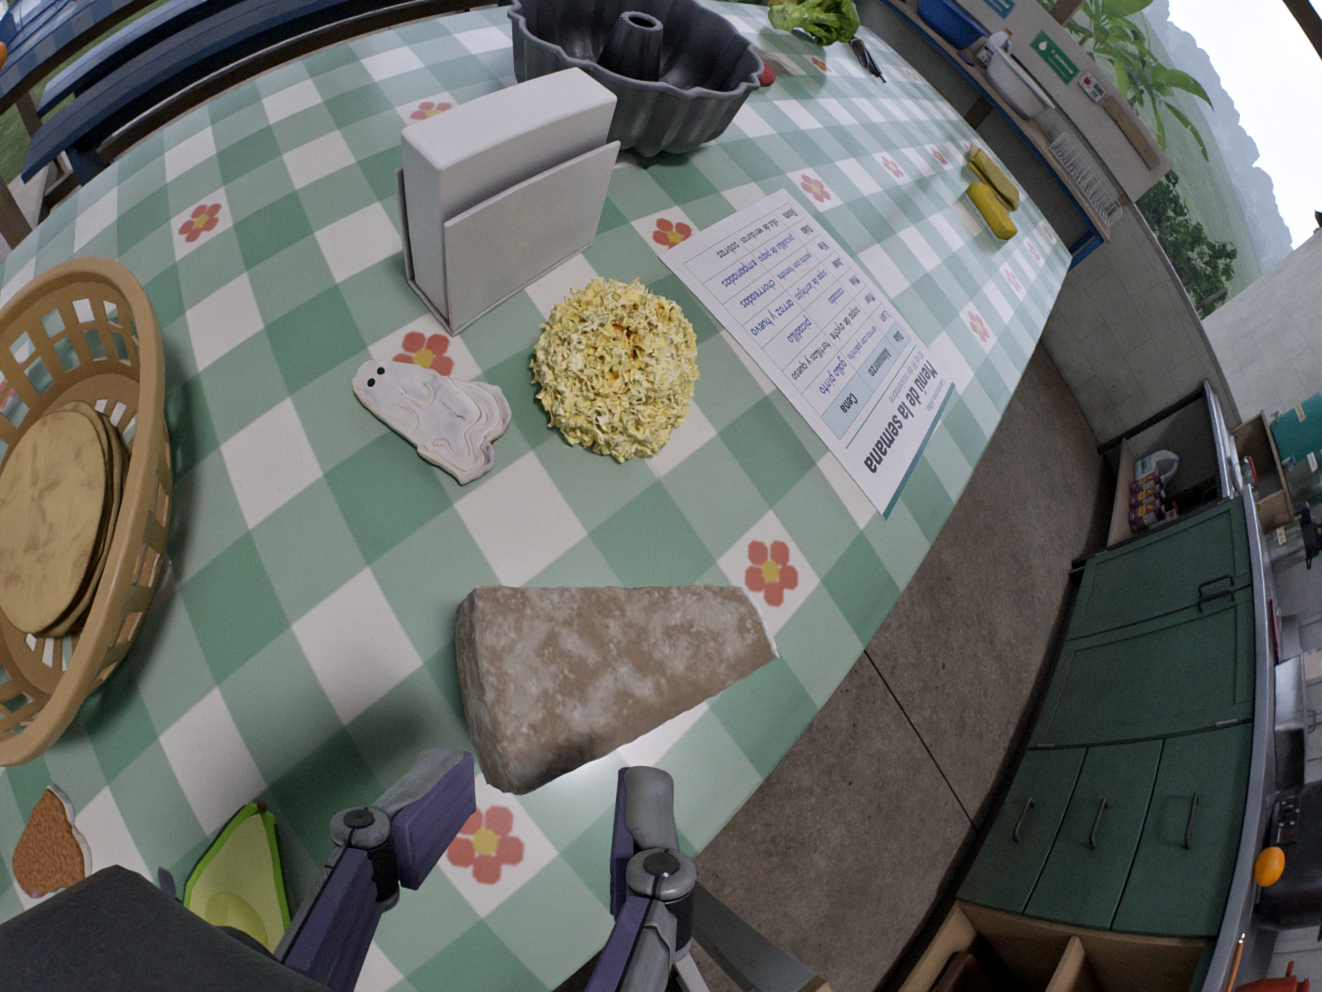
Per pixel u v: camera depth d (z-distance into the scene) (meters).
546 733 0.146
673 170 0.440
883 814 1.082
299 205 0.304
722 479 0.343
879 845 1.051
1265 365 1.532
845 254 0.482
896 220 0.558
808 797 1.041
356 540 0.254
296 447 0.256
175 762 0.174
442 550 0.270
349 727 0.222
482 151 0.217
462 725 0.244
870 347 0.442
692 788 0.271
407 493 0.273
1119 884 0.582
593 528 0.303
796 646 0.321
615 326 0.301
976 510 1.538
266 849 0.159
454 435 0.282
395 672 0.240
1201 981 0.251
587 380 0.292
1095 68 1.223
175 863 0.153
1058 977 0.548
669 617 0.172
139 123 0.784
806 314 0.426
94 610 0.123
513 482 0.296
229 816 0.179
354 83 0.362
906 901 1.018
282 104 0.329
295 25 0.900
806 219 0.480
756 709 0.299
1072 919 0.619
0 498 0.128
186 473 0.224
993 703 1.310
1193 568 0.986
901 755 1.151
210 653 0.203
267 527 0.237
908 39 1.875
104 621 0.125
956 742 1.219
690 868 0.070
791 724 0.302
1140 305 1.642
